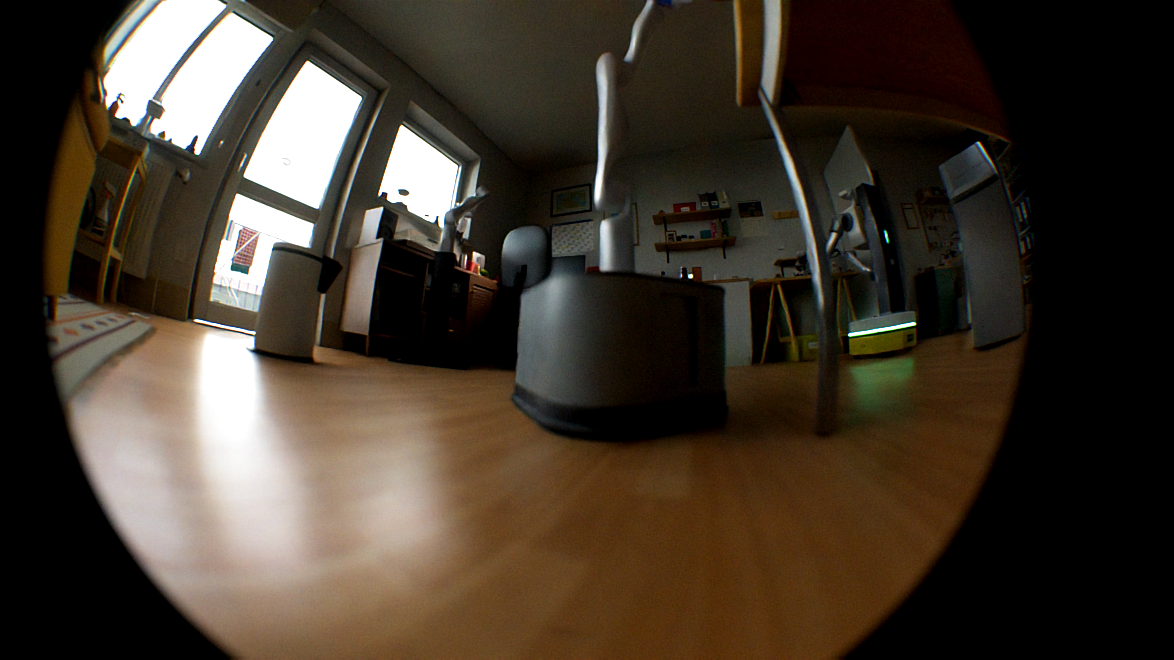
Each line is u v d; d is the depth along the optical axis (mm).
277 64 1196
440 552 143
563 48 2133
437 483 258
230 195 1151
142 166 418
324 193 1800
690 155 3205
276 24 1187
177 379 235
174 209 731
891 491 81
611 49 2088
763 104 483
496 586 115
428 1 1627
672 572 119
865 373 678
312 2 1267
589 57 2204
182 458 96
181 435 124
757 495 195
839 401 445
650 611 85
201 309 969
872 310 1559
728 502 199
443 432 444
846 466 173
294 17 1129
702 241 2737
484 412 628
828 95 387
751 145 2846
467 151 3162
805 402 528
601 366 488
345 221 1822
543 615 90
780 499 172
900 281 989
